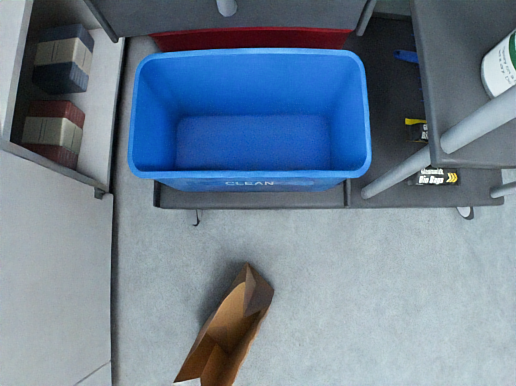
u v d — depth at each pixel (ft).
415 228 3.016
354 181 2.553
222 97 2.294
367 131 1.730
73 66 2.617
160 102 2.174
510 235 2.972
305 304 2.941
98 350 2.359
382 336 2.874
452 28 1.359
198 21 1.462
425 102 1.361
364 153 1.745
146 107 1.935
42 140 2.491
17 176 1.515
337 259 2.995
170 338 2.917
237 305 2.952
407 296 2.922
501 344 2.810
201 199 2.558
